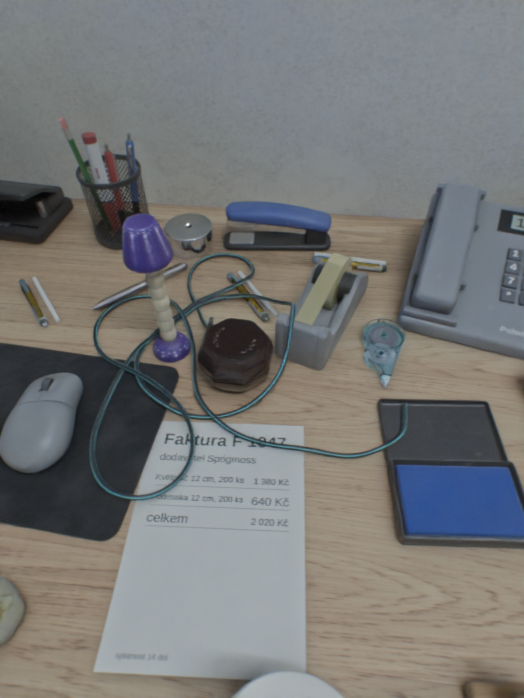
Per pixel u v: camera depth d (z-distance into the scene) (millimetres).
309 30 559
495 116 605
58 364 523
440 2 526
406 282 618
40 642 351
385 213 722
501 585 375
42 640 352
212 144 673
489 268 564
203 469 442
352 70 585
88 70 620
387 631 355
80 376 512
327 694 242
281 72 595
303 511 415
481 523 394
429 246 544
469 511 400
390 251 662
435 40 552
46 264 647
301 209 640
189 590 372
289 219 628
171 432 469
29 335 559
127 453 449
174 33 578
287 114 632
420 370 520
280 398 496
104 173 628
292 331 483
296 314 533
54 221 695
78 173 618
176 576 379
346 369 522
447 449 452
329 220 640
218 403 492
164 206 741
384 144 646
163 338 520
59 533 402
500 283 554
